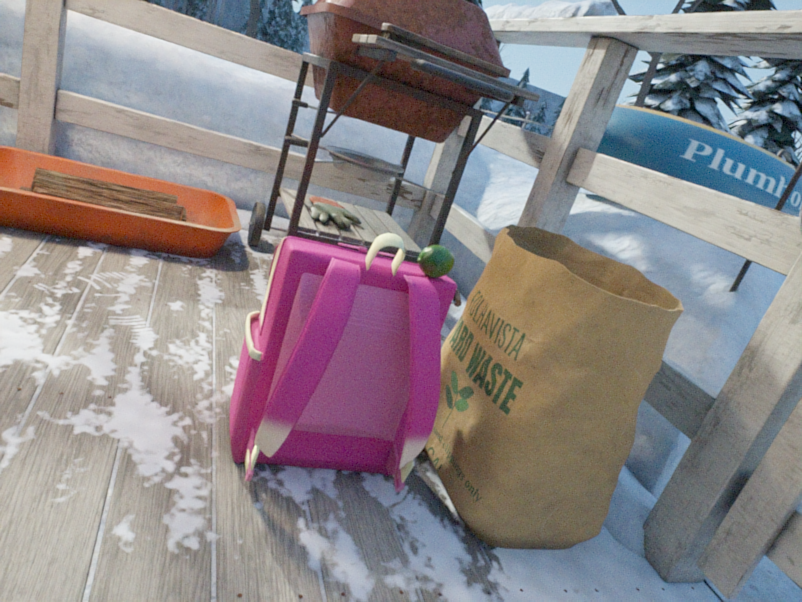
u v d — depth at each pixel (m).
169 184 1.909
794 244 0.913
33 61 1.700
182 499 0.831
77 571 0.684
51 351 1.063
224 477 0.897
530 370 0.872
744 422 0.905
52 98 1.750
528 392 0.874
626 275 1.041
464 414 0.983
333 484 0.959
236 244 1.909
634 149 1.684
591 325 0.825
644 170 1.233
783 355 0.867
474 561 0.895
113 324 1.213
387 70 1.407
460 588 0.836
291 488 0.919
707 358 1.215
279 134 2.198
